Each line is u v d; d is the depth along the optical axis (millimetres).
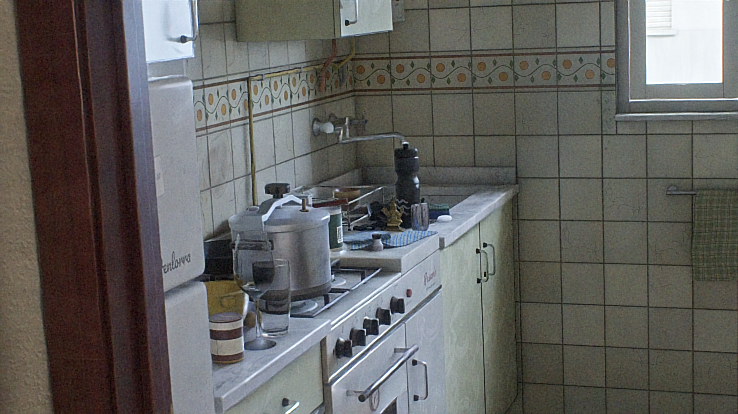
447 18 4343
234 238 2765
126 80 1336
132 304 1375
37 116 1303
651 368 4314
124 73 1336
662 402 4322
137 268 1372
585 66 4212
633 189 4229
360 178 4513
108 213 1325
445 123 4411
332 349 2683
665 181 4189
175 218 1968
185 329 2004
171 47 2541
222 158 3492
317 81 4164
